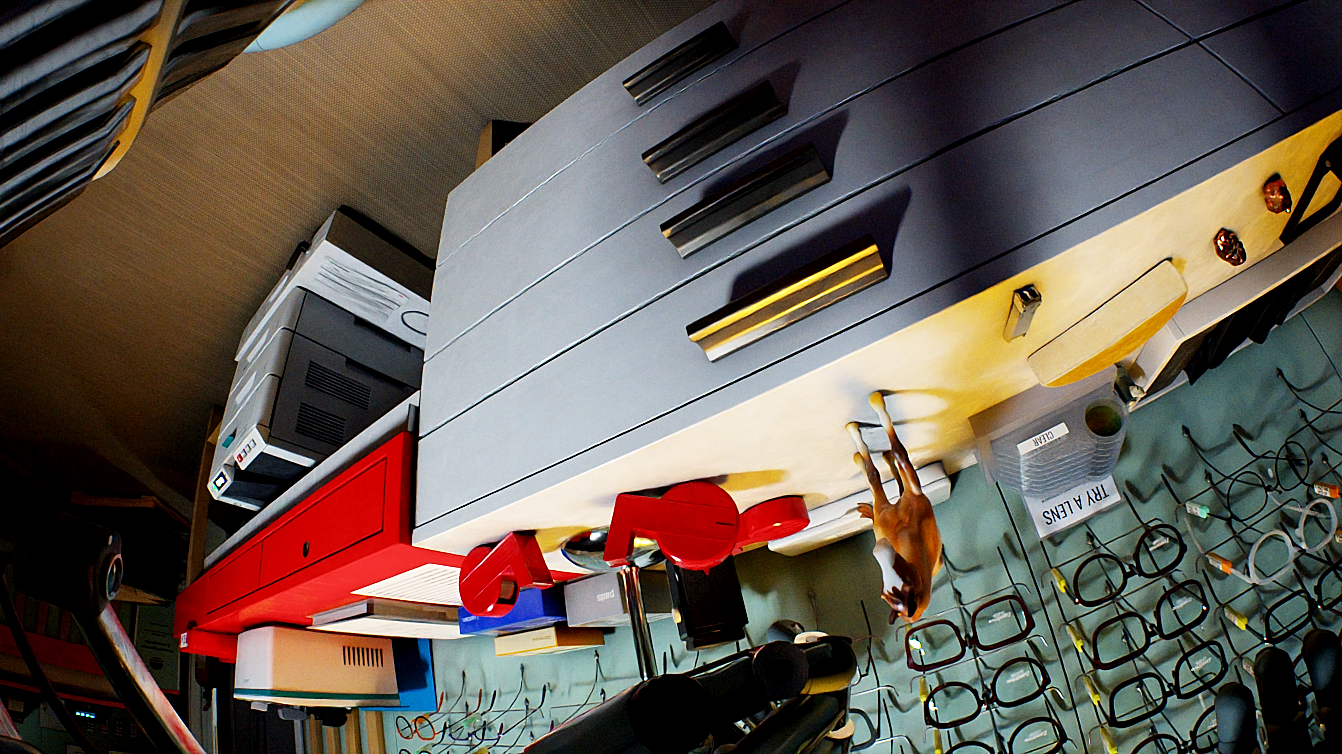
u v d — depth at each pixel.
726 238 0.383
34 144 0.114
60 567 0.057
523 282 0.502
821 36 0.424
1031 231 0.262
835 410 0.358
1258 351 0.425
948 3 0.360
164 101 0.250
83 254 0.706
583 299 0.441
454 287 0.580
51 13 0.080
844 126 0.366
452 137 0.852
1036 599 0.503
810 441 0.399
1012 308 0.282
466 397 0.480
